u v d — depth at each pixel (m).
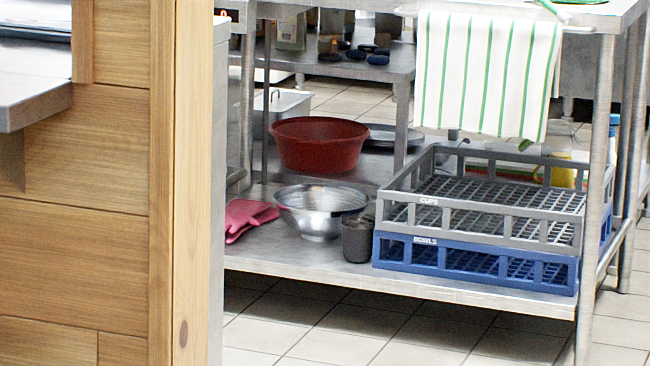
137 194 2.254
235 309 4.129
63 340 2.354
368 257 4.011
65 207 2.299
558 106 6.484
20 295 2.360
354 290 4.299
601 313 4.196
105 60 2.220
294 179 4.739
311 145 4.711
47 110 2.180
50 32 2.454
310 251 4.089
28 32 2.484
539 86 3.570
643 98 4.198
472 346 3.940
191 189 2.288
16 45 2.455
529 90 3.589
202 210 2.336
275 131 4.773
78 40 2.213
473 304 3.849
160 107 2.196
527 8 3.599
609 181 4.155
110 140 2.248
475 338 3.993
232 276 4.372
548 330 4.064
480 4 3.633
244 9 3.816
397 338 3.974
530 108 3.601
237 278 4.357
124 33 2.201
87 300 2.324
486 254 4.071
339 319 4.086
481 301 3.841
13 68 2.296
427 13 3.626
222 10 3.834
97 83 2.241
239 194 4.556
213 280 2.821
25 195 2.315
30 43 2.473
